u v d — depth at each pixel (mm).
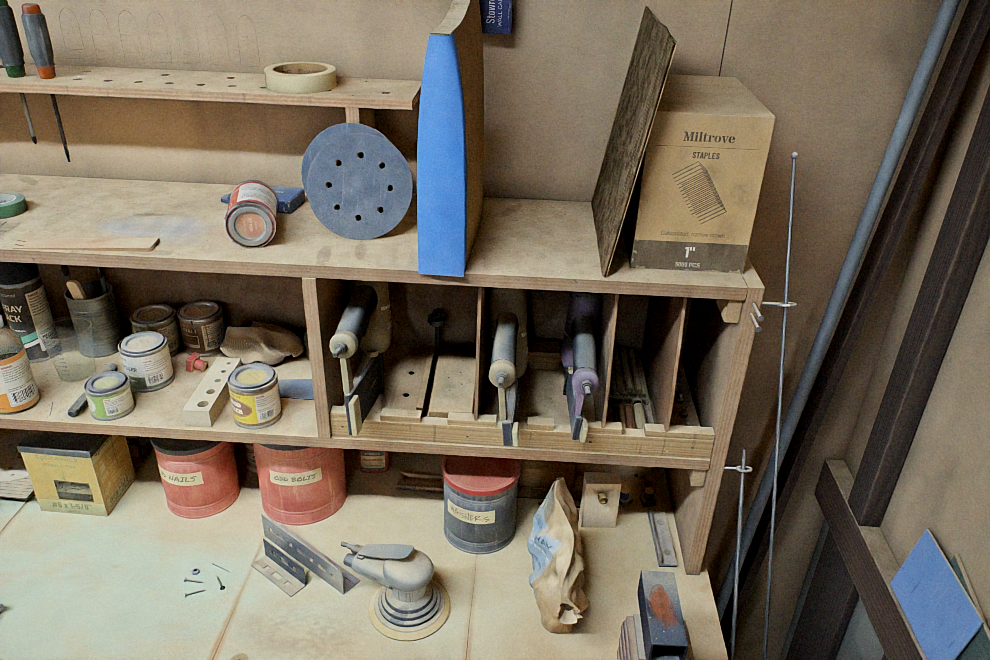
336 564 1256
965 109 1136
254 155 1251
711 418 1151
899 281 1298
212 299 1376
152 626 1144
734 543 1610
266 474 1292
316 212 1092
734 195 982
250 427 1170
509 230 1140
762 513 1528
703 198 987
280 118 1219
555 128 1202
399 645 1129
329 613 1174
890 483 1277
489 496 1226
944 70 1096
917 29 1104
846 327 1284
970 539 1066
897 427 1222
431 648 1126
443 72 875
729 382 1074
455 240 975
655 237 1016
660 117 938
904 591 1179
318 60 1171
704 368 1211
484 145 1222
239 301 1375
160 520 1332
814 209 1244
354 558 1173
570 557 1112
